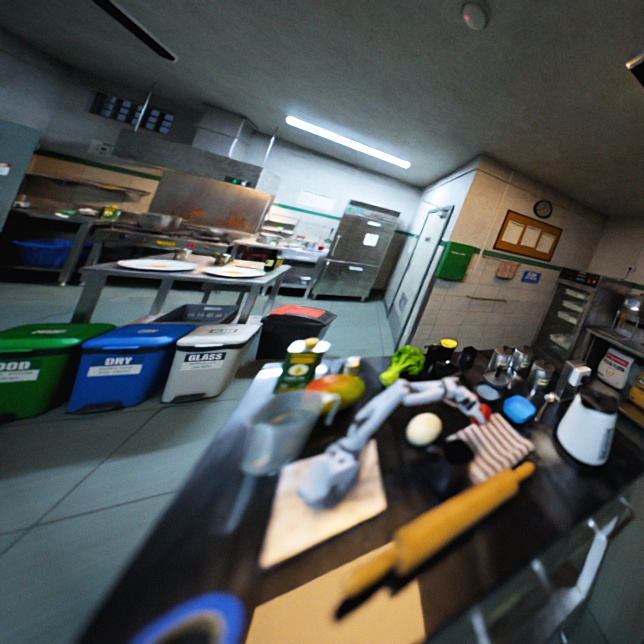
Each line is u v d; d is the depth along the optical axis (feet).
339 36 3.661
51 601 2.036
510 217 7.883
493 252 7.834
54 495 2.671
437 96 4.633
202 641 0.914
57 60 7.042
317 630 0.995
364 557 1.244
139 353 3.730
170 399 4.060
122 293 7.300
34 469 2.850
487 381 3.027
